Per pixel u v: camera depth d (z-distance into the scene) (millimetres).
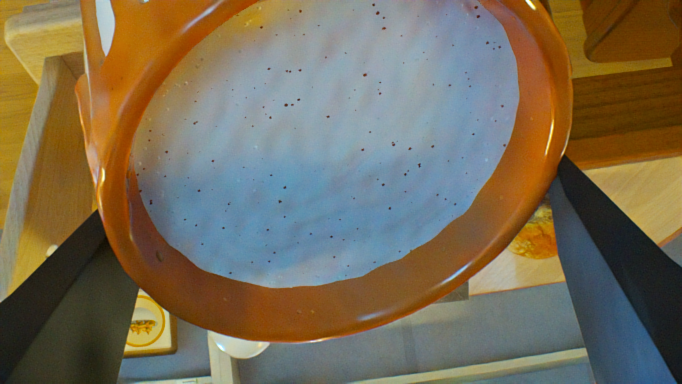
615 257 138
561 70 150
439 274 173
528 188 165
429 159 166
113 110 135
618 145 863
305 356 3555
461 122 163
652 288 129
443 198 172
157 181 153
